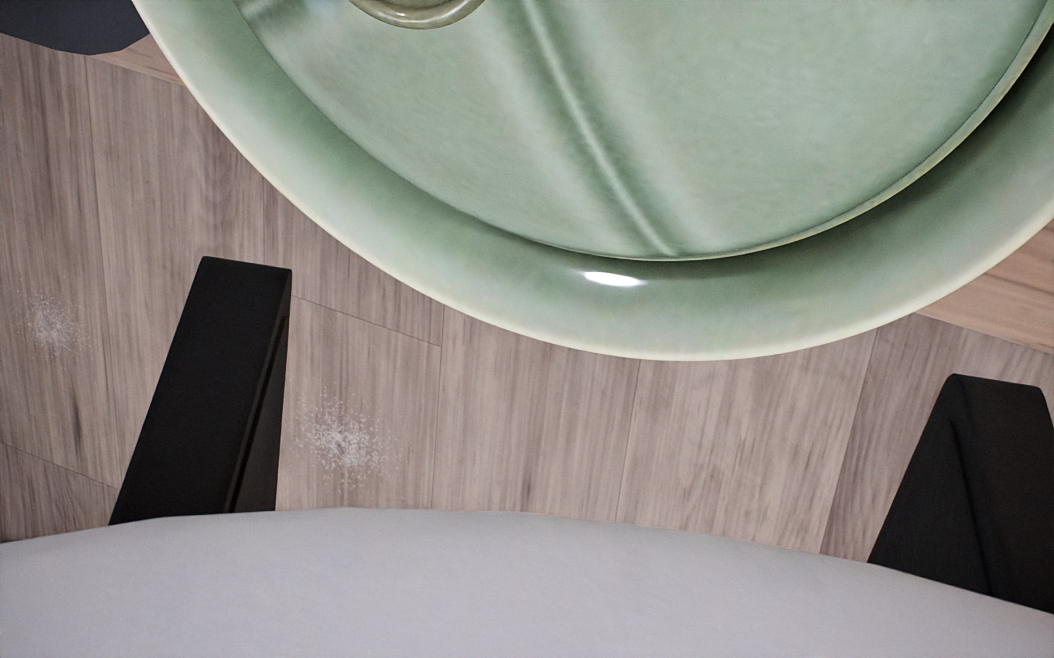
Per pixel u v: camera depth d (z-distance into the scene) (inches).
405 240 7.00
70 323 66.76
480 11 5.50
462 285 6.96
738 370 53.80
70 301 66.05
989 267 5.84
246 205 59.22
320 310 60.41
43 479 73.13
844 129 5.57
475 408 59.70
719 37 5.31
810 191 5.85
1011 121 5.70
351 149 7.01
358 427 62.82
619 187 5.97
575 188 6.05
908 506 3.10
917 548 3.01
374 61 5.98
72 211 63.25
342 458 64.11
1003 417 2.87
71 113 60.52
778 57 5.34
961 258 5.88
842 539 55.67
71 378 68.58
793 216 6.00
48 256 65.19
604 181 5.97
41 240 64.87
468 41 5.62
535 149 5.92
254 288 2.81
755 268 6.46
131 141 59.97
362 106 6.30
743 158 5.71
